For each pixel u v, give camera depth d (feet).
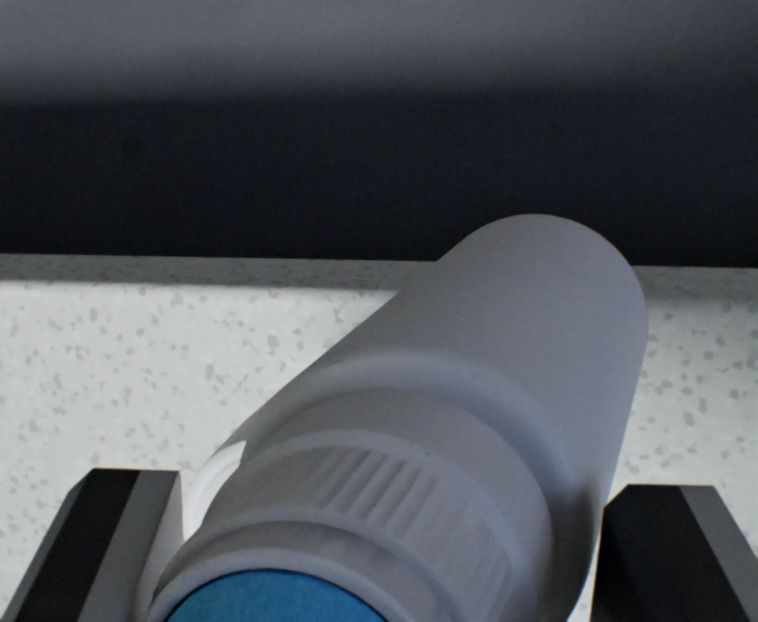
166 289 0.834
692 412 0.745
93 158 1.817
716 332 0.726
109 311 0.849
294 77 1.684
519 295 0.430
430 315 0.388
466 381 0.345
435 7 1.596
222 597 0.257
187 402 0.853
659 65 1.533
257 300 0.813
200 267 0.868
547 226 0.563
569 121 1.589
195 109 1.743
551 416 0.348
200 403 0.850
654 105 1.550
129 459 0.883
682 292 0.742
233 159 1.749
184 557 0.280
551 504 0.346
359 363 0.353
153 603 0.268
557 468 0.343
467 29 1.592
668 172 1.571
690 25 1.507
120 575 0.283
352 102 1.670
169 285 0.837
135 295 0.841
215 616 0.256
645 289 0.752
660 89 1.542
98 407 0.877
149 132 1.776
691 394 0.742
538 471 0.345
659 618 0.281
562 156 1.606
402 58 1.630
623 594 0.310
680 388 0.743
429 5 1.597
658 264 1.611
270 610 0.252
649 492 0.334
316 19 1.649
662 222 1.593
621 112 1.565
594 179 1.602
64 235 1.873
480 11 1.580
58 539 0.299
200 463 0.865
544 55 1.572
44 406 0.892
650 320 0.736
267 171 1.739
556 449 0.343
